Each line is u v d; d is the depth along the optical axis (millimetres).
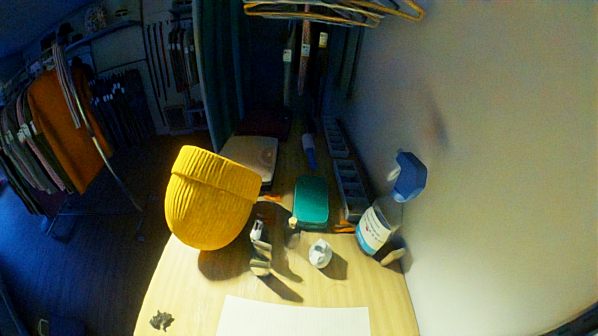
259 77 2275
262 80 2315
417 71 324
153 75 1669
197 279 279
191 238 286
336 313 259
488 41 134
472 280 152
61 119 386
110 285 625
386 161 473
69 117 445
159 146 2031
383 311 258
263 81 2329
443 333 159
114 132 1552
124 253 854
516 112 116
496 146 152
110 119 1447
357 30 703
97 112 1292
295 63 2235
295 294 287
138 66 1559
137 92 1572
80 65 874
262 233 363
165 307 214
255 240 315
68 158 448
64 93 362
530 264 74
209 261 316
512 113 122
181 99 2004
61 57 273
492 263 130
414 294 268
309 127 796
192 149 328
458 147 224
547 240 61
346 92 904
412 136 356
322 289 298
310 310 263
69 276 466
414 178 228
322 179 529
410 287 287
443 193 253
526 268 77
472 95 188
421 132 324
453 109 232
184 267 292
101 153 663
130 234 993
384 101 490
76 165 517
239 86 1222
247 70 1262
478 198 178
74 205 959
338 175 551
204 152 335
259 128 719
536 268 64
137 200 1274
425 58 290
